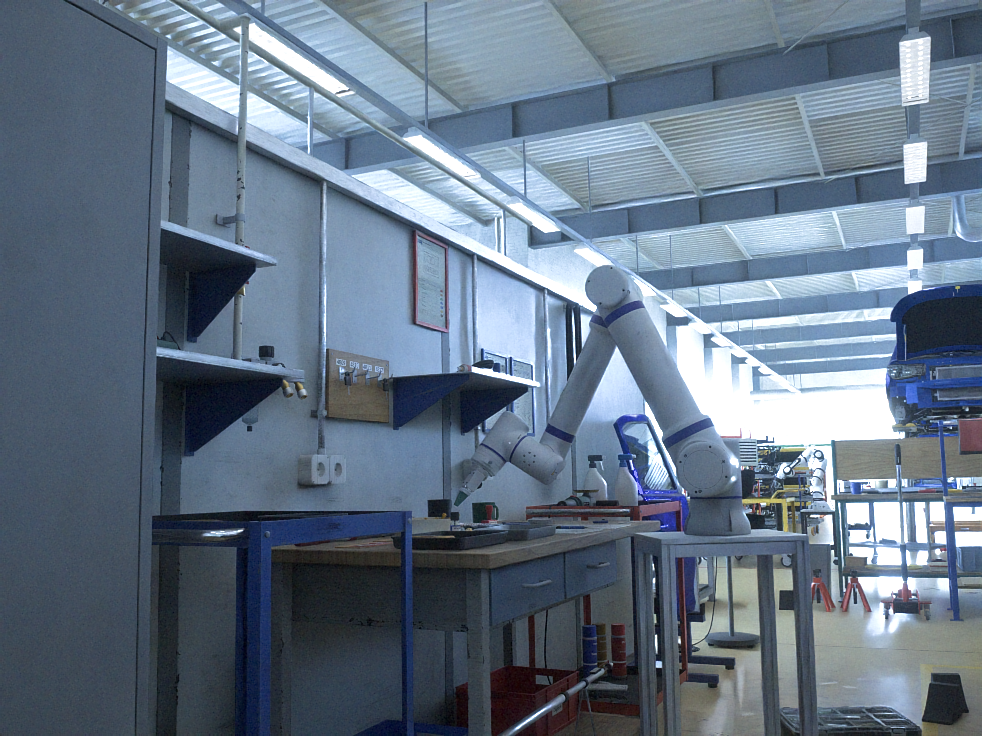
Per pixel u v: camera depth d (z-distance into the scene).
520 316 3.974
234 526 1.553
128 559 1.347
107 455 1.325
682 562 4.138
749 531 2.698
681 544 2.589
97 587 1.291
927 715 3.789
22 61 1.234
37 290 1.235
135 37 1.429
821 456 10.557
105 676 1.292
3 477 1.168
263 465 2.341
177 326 2.093
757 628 6.214
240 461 2.261
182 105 2.103
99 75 1.357
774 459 16.937
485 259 3.618
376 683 2.745
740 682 4.605
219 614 2.154
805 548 2.606
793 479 18.271
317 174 2.584
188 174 2.158
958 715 3.808
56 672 1.218
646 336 2.660
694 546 2.579
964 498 6.343
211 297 2.114
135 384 1.384
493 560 2.037
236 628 2.117
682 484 2.545
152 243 1.435
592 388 2.880
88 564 1.280
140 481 1.383
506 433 2.796
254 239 2.369
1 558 1.156
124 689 1.321
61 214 1.279
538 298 4.185
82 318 1.301
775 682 2.826
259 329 2.364
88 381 1.303
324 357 2.569
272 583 2.285
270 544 1.542
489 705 2.035
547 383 4.151
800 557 2.602
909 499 7.226
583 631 4.133
